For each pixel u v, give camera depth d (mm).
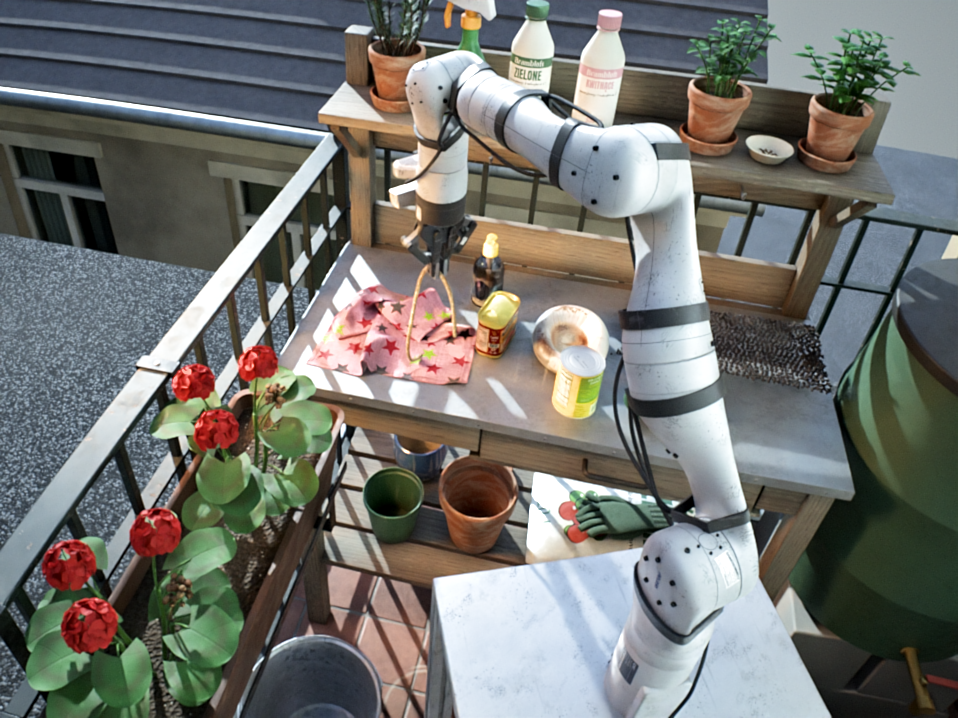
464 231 1157
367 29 1402
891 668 1449
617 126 739
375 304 1472
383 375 1335
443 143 976
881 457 1205
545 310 1505
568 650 979
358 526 1757
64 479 863
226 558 799
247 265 1219
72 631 649
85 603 676
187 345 1059
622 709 904
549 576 1067
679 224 756
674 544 744
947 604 1208
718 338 1458
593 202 736
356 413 1356
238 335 1260
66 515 826
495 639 989
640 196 716
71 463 883
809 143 1239
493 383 1331
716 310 1529
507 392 1314
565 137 759
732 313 1523
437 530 1756
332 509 1124
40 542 793
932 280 1251
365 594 1904
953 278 1253
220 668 773
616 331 1462
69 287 2781
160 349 1050
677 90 1335
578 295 1550
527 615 1018
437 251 1136
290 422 936
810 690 934
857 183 1203
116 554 979
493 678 946
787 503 1243
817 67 1175
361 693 1572
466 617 1012
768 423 1280
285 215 1347
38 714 1559
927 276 1264
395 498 1785
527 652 976
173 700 811
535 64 1257
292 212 1364
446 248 1149
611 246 1548
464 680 942
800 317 1518
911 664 1299
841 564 1317
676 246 756
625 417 1279
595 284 1586
